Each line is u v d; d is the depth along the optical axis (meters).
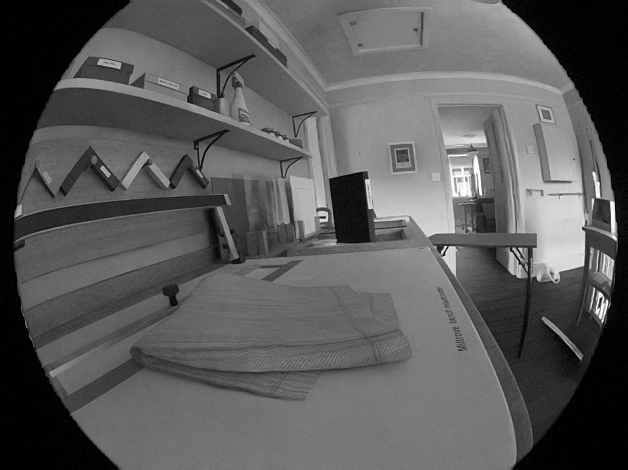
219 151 0.941
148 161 0.534
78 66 0.275
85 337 0.235
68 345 0.199
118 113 0.420
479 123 4.405
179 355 0.181
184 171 0.687
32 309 0.215
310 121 2.758
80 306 0.367
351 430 0.120
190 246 0.773
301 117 1.755
